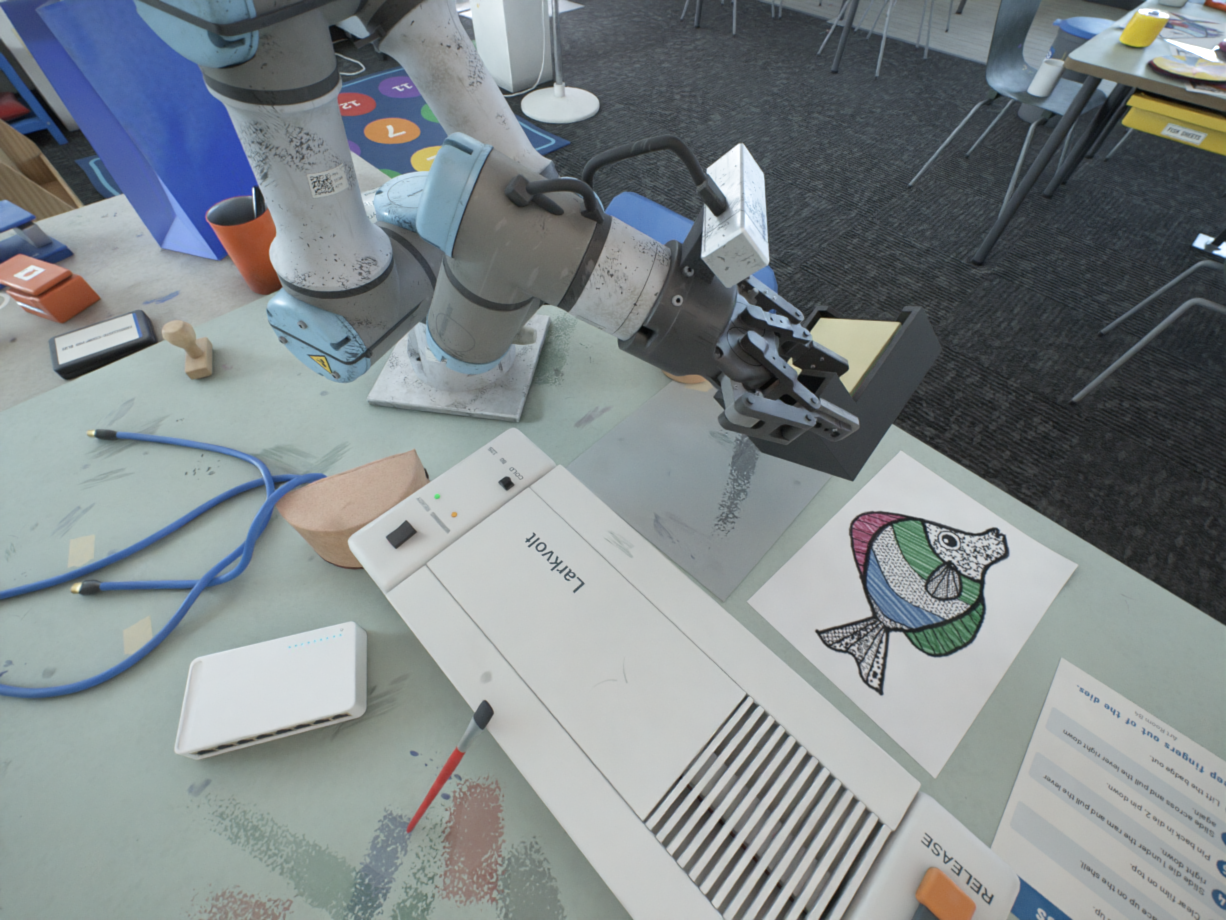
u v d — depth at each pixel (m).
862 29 3.531
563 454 0.597
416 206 0.491
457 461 0.589
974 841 0.308
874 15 3.718
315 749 0.422
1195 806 0.409
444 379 0.619
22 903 0.365
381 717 0.437
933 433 1.506
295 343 0.464
